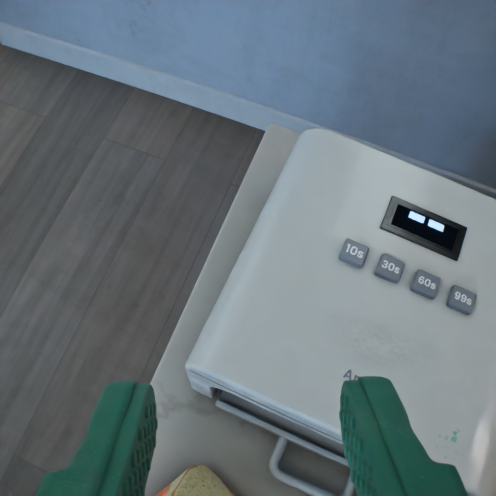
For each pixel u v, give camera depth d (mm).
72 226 1338
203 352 351
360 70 1159
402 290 366
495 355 349
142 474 109
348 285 367
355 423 114
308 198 393
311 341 351
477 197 397
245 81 1337
